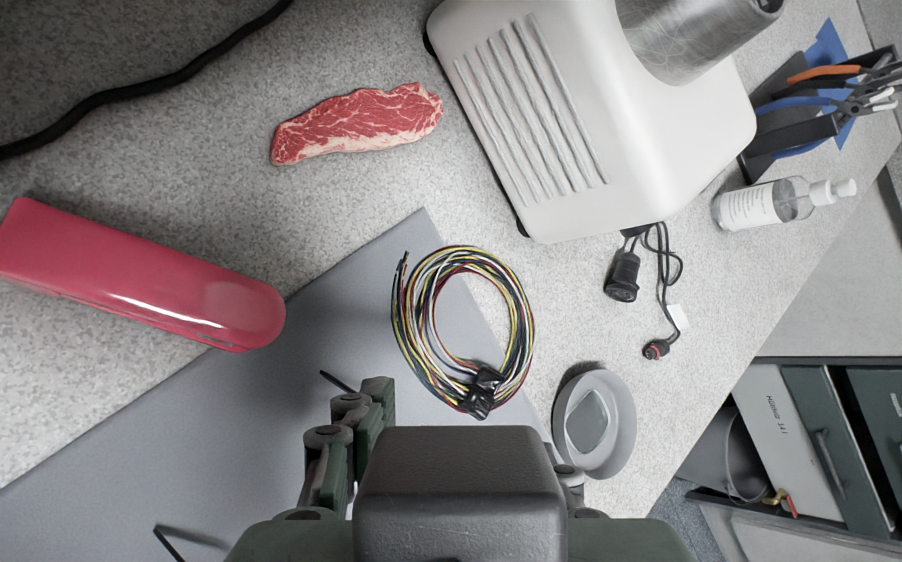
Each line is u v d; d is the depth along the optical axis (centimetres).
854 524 162.6
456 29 44.3
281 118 41.2
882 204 116.9
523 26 40.4
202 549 35.6
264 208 39.9
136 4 36.7
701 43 37.5
